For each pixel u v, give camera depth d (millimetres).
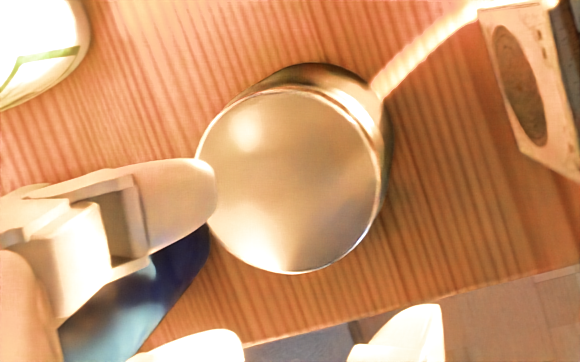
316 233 238
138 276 245
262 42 300
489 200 299
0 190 340
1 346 102
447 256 309
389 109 297
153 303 252
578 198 293
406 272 314
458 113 292
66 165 331
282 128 231
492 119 291
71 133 326
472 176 298
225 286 332
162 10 304
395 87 294
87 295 162
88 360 216
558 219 296
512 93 269
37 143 330
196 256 300
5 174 338
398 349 137
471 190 300
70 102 322
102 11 309
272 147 233
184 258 286
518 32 234
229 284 331
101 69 316
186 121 315
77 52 299
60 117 325
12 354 101
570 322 1132
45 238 150
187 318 340
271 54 300
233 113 232
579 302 1121
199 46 305
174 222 194
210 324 338
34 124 328
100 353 220
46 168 333
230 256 327
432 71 290
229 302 334
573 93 211
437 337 147
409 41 289
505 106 288
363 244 314
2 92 264
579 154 215
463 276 310
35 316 114
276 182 236
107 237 192
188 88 311
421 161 300
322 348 984
